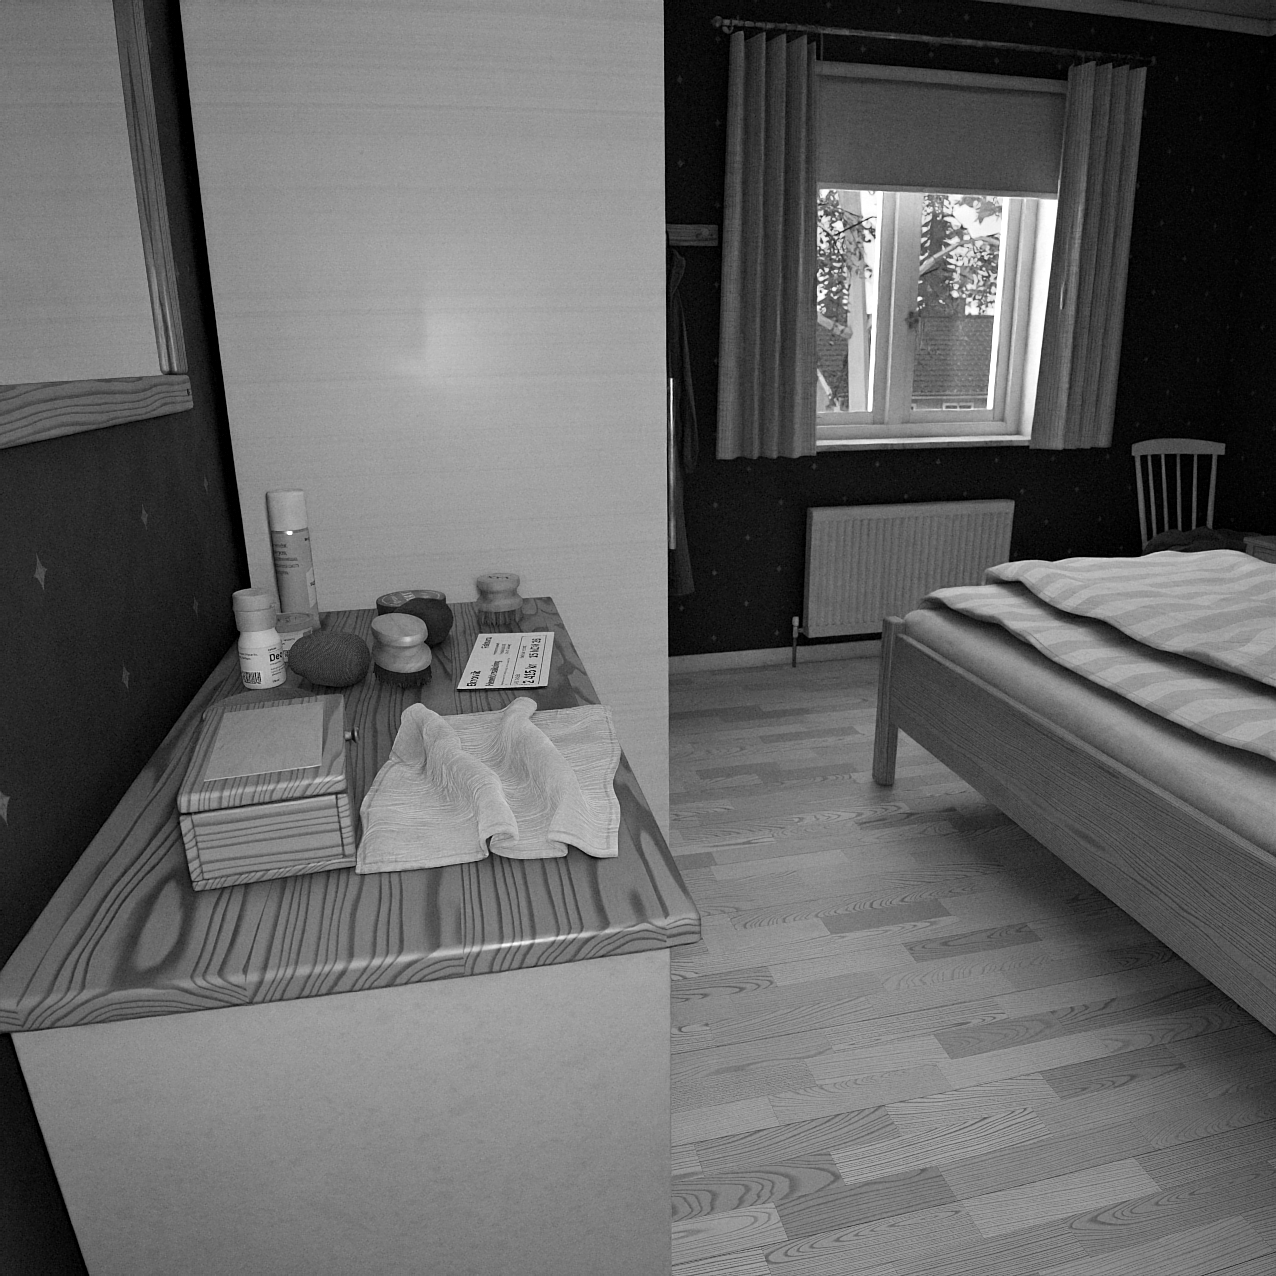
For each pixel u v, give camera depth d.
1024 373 3.684
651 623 1.479
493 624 1.229
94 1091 0.545
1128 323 3.568
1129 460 3.749
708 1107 1.496
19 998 0.507
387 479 1.327
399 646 0.982
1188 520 3.899
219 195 1.175
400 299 1.260
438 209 1.237
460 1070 0.596
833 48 3.039
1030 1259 1.214
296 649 0.998
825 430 3.588
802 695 3.329
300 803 0.612
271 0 1.122
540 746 0.739
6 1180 0.548
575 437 1.367
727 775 2.704
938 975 1.809
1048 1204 1.297
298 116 1.168
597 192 1.273
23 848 0.619
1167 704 1.644
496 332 1.300
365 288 1.246
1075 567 2.400
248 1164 0.583
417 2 1.158
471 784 0.701
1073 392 3.453
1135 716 1.713
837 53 3.047
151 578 0.936
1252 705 1.599
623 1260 0.679
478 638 1.165
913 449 3.529
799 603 3.616
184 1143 0.569
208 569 1.160
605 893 0.610
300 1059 0.568
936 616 2.402
